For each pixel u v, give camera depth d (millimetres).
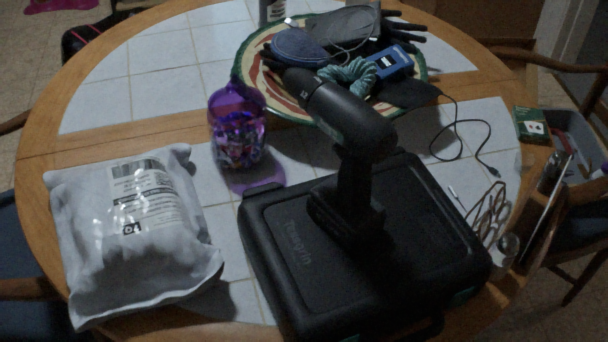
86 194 777
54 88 1090
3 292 849
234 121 916
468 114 1068
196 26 1252
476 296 788
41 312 1031
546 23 2376
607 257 1367
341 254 733
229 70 1137
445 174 955
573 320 1587
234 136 898
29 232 839
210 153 971
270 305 751
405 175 833
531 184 802
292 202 791
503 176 956
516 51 1367
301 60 1018
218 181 927
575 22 2246
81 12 2726
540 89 2387
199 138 996
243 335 738
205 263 752
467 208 903
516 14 2370
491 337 1553
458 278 711
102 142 983
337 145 650
